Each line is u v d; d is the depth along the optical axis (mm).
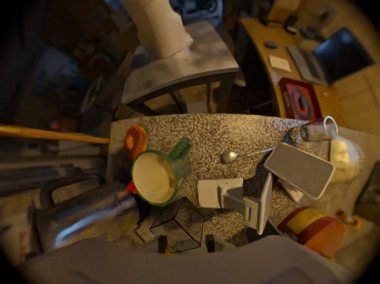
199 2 1033
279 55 276
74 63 1888
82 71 1758
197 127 189
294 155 94
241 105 1000
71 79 1935
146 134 209
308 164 72
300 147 125
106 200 119
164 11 89
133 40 726
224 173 165
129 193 171
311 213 74
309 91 218
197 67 171
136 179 111
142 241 185
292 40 244
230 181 139
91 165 1166
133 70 235
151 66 211
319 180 52
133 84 219
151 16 90
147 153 110
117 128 258
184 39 173
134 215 151
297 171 81
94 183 538
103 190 133
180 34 154
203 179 168
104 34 1083
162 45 163
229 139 170
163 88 210
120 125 255
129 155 192
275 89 282
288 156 102
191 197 175
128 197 161
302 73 222
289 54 257
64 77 1693
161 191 127
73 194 307
